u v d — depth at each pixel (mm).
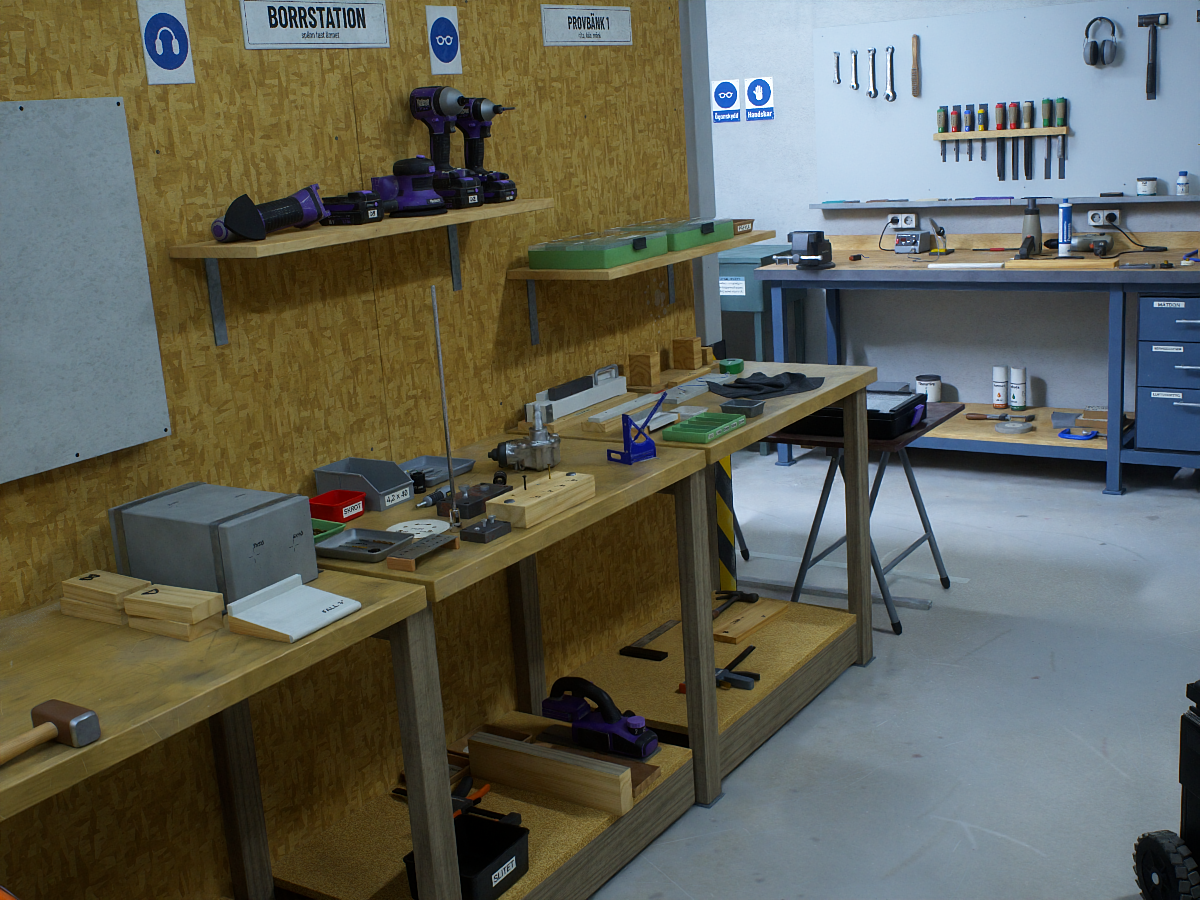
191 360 2692
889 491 5934
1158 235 5941
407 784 2521
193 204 2668
